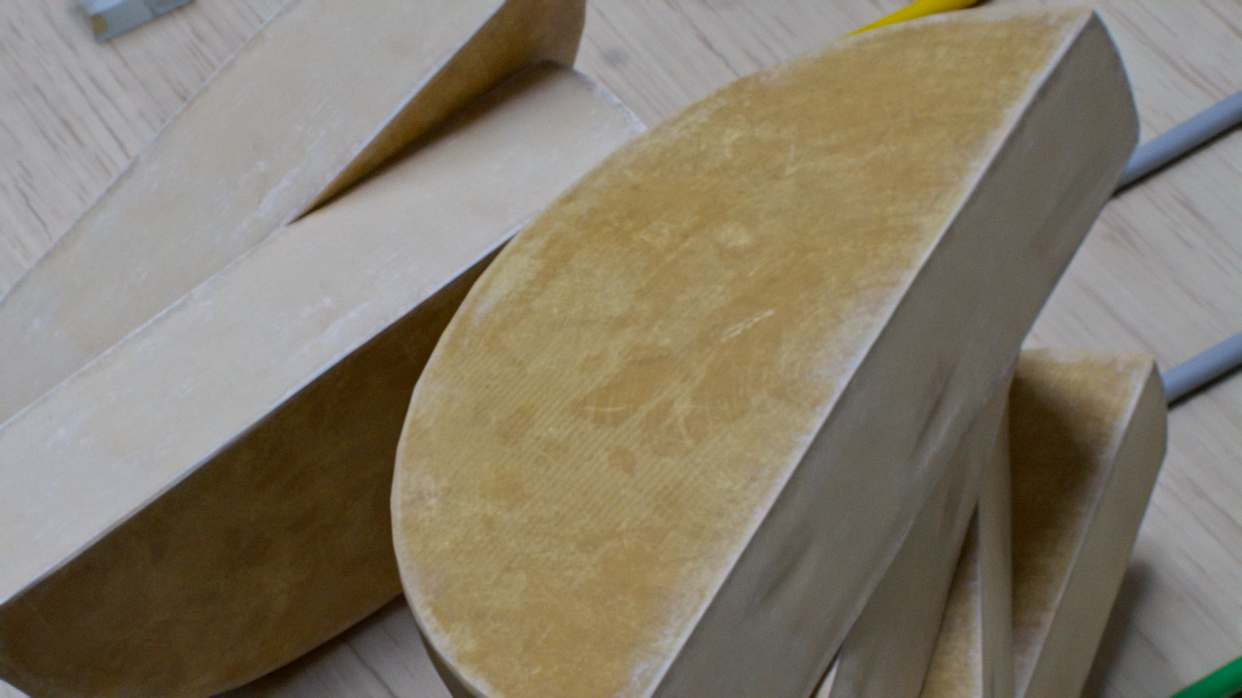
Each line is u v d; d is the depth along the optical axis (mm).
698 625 369
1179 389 544
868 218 404
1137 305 561
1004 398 450
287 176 479
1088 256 568
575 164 477
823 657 392
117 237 489
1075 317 559
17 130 585
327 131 477
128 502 450
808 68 433
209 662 488
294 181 478
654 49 600
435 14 474
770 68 437
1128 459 484
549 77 489
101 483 453
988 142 405
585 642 374
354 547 497
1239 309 561
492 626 383
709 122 434
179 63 596
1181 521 532
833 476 386
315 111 479
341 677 510
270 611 491
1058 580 465
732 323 401
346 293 468
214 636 484
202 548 467
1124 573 525
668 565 377
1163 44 602
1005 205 407
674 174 429
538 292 423
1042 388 489
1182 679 512
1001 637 447
